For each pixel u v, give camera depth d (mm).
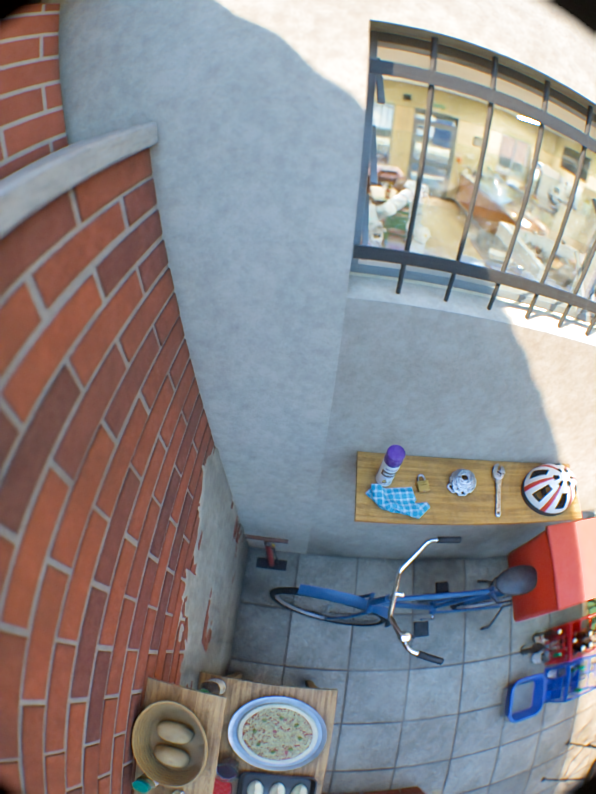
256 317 812
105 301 507
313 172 533
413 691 1593
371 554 2146
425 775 1115
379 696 1595
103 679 460
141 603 678
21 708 222
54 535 406
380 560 2213
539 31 170
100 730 391
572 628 1557
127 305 573
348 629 1914
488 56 306
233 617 1827
